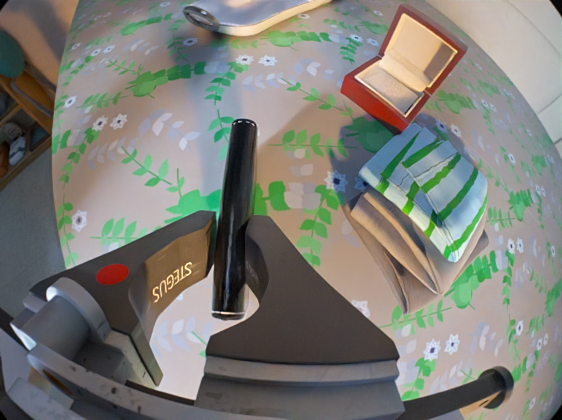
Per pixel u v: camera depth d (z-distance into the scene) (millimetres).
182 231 90
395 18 158
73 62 212
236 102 199
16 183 872
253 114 196
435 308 158
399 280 152
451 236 143
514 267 176
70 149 171
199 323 142
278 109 200
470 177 173
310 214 172
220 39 229
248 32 213
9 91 505
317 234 168
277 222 168
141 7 260
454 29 350
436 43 156
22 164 874
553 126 300
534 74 291
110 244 151
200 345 137
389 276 158
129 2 270
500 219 192
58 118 181
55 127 177
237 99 200
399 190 160
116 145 176
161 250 75
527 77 316
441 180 166
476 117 239
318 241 167
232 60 217
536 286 171
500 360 142
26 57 587
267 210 170
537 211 207
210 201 168
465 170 179
